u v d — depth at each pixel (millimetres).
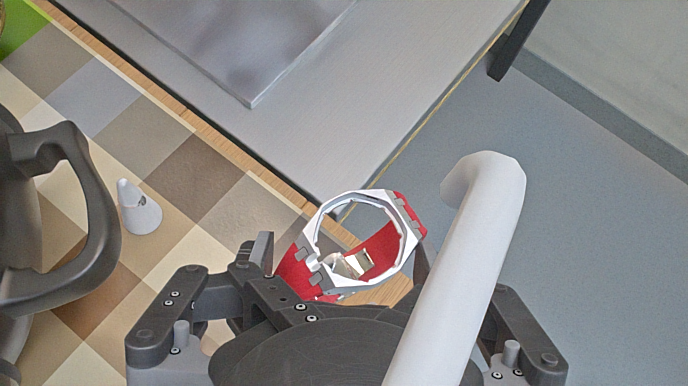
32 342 446
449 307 60
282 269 269
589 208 1549
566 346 1400
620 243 1518
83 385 438
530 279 1457
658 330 1437
